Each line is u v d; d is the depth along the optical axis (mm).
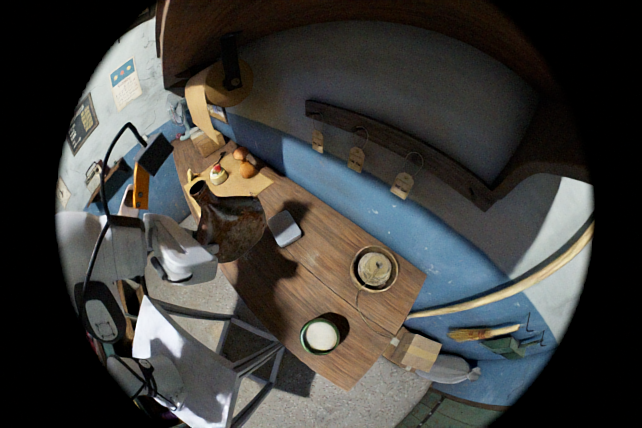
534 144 54
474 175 163
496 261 195
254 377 591
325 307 334
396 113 208
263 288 353
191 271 145
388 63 157
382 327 304
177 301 901
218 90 216
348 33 148
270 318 310
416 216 307
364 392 627
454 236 258
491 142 125
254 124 519
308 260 404
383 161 286
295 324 307
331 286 366
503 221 159
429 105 164
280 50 235
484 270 228
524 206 115
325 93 264
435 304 436
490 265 211
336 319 318
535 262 108
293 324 306
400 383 640
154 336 199
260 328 916
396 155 258
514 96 59
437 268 342
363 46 156
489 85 81
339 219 484
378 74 180
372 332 297
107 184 449
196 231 257
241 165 527
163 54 64
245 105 474
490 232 188
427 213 282
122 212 89
